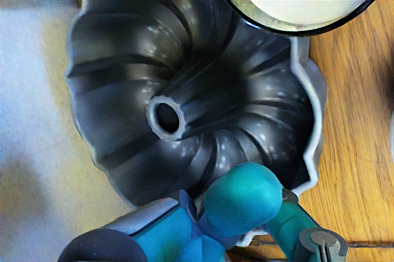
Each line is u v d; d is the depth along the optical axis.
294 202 0.152
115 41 0.376
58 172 0.417
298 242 0.127
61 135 0.426
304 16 0.174
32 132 0.399
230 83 0.325
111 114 0.408
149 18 0.364
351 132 0.315
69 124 0.436
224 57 0.333
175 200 0.113
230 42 0.333
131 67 0.409
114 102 0.411
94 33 0.350
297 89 0.321
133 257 0.070
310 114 0.306
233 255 0.438
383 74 0.280
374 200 0.328
